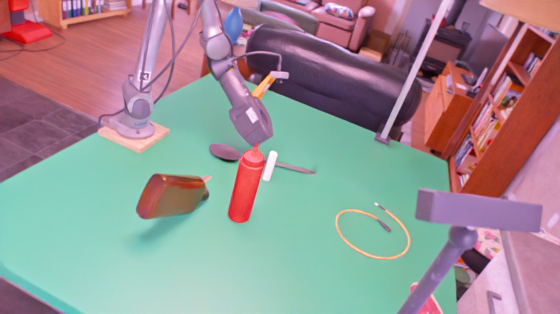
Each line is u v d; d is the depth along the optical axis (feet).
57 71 9.263
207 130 3.908
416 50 16.267
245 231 2.854
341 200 3.498
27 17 11.101
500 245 4.265
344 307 2.506
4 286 4.555
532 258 2.804
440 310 2.603
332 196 3.514
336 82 5.925
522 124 7.456
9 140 6.748
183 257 2.507
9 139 6.770
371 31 18.884
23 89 8.222
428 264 3.072
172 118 3.926
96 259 2.321
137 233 2.572
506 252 2.903
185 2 17.733
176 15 15.647
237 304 2.319
